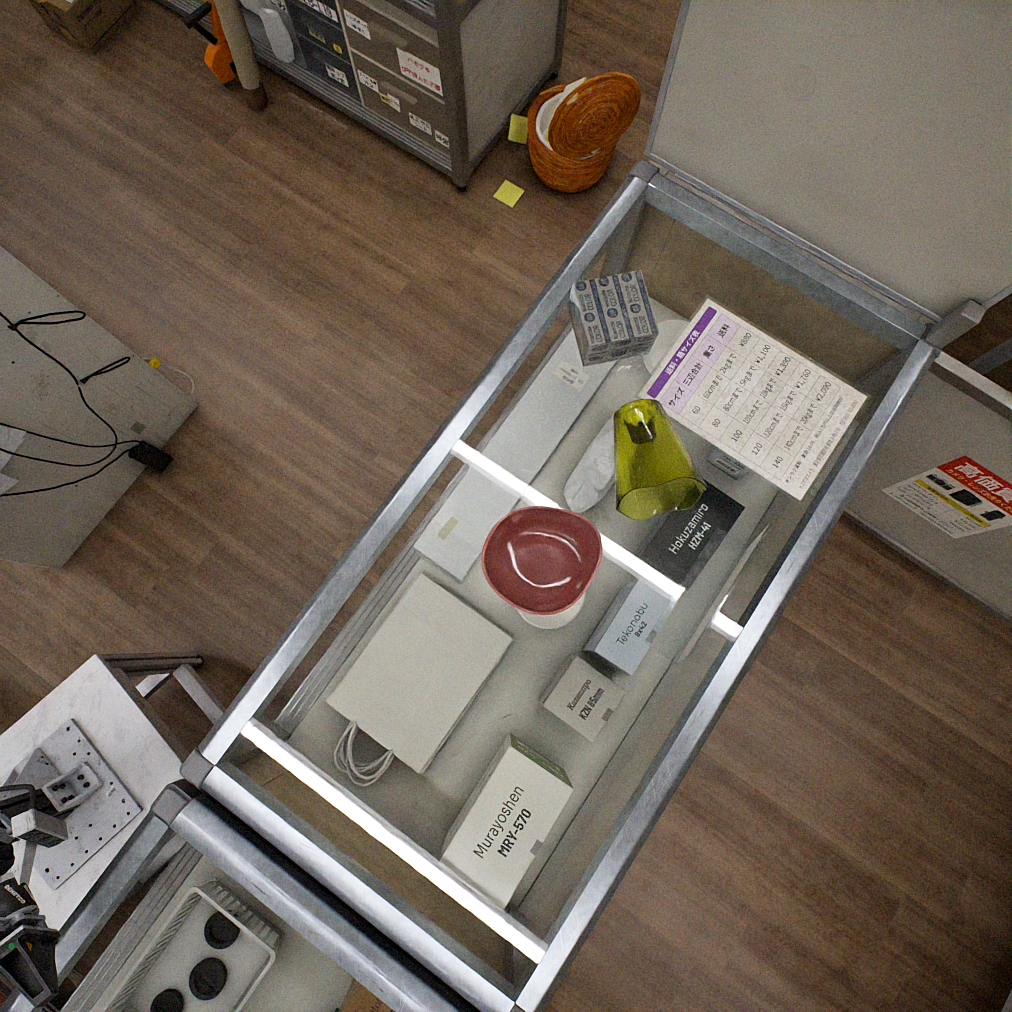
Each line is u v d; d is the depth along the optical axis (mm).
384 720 1176
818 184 931
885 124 794
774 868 1692
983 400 1140
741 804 1726
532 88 2124
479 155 2073
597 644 1077
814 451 980
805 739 1760
